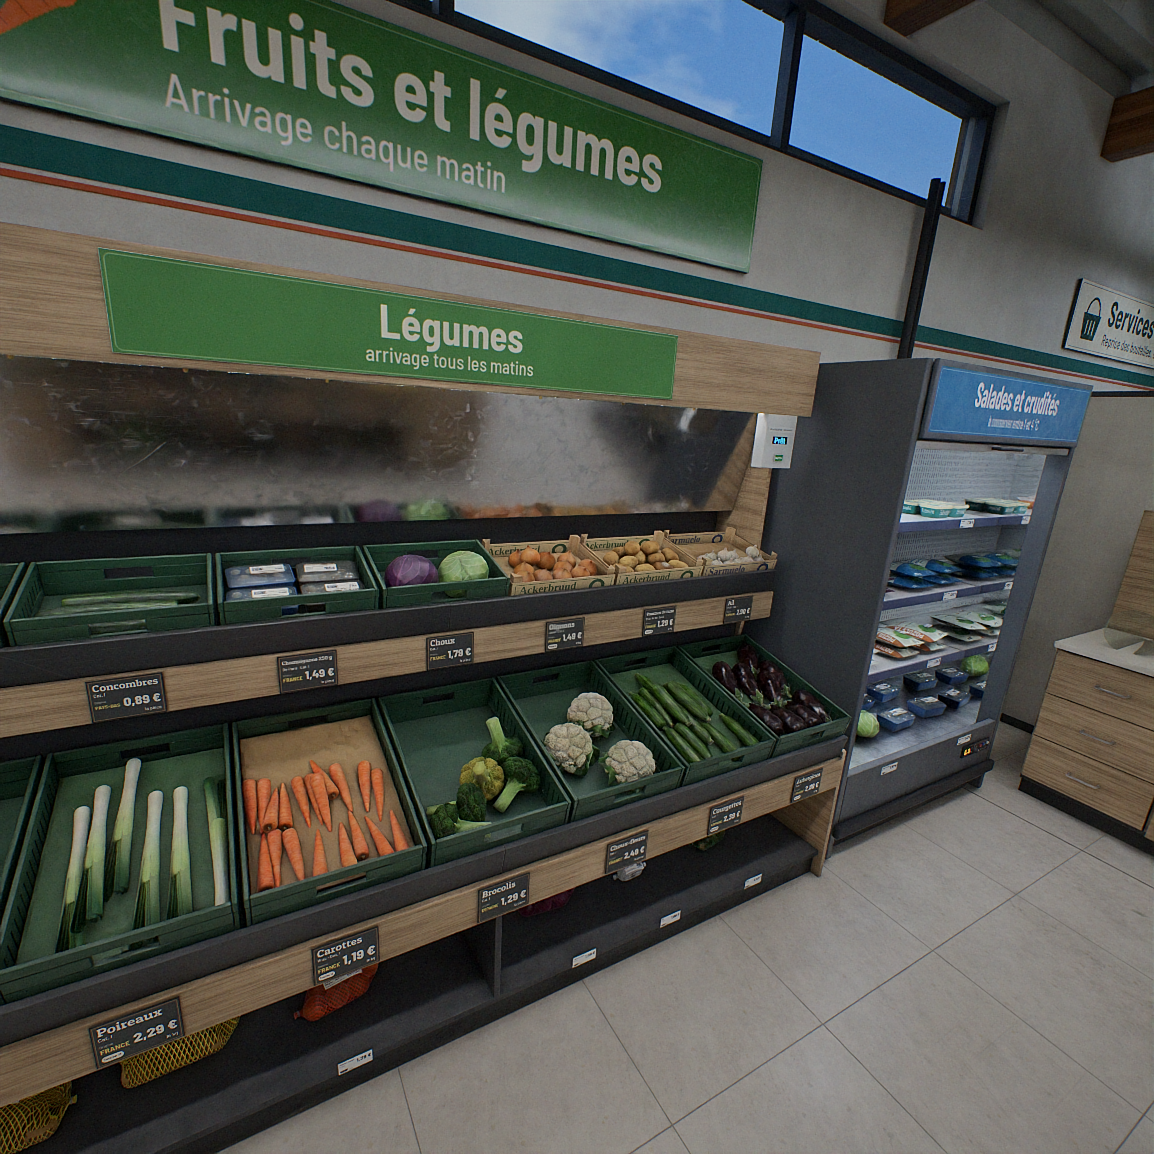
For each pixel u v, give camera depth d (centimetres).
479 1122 156.7
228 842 148.3
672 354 195.8
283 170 170.3
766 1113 162.8
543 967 188.2
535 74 196.4
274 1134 151.5
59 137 146.7
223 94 157.9
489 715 212.3
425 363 158.4
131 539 172.6
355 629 172.5
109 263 122.7
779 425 228.0
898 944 219.5
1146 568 308.6
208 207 164.3
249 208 168.6
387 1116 156.8
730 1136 157.0
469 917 161.4
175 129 155.1
